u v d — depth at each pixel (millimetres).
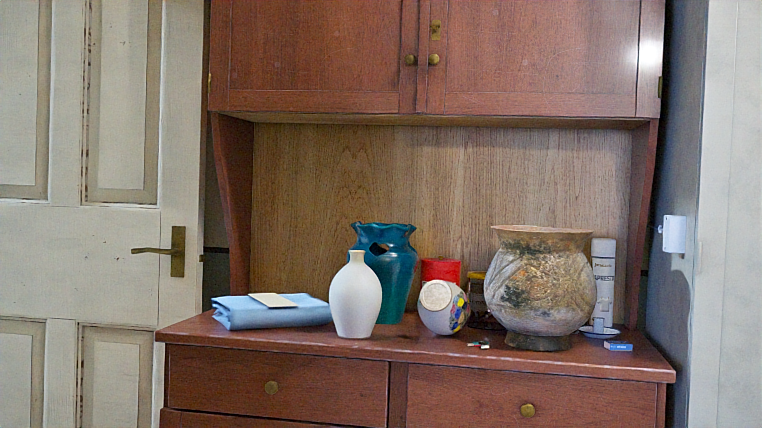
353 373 1590
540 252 1566
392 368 1594
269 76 1846
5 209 2146
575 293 1543
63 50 2095
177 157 2031
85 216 2093
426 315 1656
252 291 2165
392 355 1561
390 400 1596
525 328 1579
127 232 2067
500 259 1618
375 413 1583
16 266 2143
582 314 1564
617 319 1973
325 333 1699
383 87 1793
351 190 2102
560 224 1995
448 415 1553
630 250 1899
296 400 1616
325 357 1601
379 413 1581
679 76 1673
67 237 2106
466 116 1772
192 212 2025
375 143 2086
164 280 2047
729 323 1451
